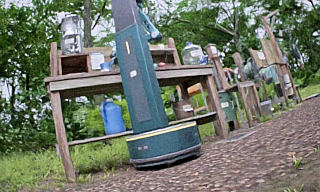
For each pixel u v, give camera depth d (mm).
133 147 1243
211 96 1996
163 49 2343
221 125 1917
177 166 1136
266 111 2320
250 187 483
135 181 966
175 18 13355
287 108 2696
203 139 2442
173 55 2499
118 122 1519
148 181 912
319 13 15462
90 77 1434
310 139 683
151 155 1165
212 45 2623
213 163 959
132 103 1352
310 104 2164
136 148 1222
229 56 14092
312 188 303
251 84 2274
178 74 1811
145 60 1316
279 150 746
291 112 2135
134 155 1244
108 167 1753
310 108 1743
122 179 1079
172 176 912
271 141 995
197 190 610
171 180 837
